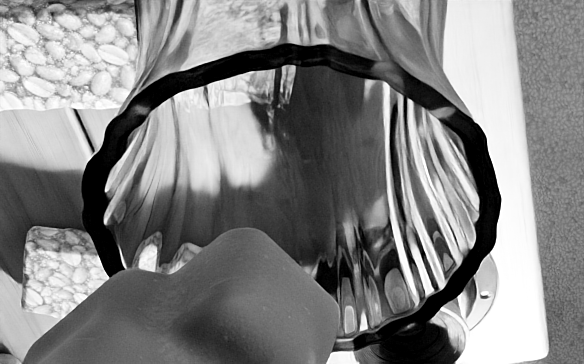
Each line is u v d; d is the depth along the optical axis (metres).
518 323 0.493
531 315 0.490
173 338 0.095
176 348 0.094
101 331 0.091
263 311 0.096
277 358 0.096
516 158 0.430
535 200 1.631
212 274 0.098
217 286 0.096
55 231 0.439
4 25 0.364
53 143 0.416
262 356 0.095
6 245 0.449
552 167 1.590
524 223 0.453
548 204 1.637
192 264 0.103
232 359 0.095
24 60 0.373
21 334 0.485
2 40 0.367
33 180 0.427
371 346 0.439
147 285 0.099
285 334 0.096
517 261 0.467
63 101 0.385
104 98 0.385
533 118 1.530
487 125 0.418
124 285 0.099
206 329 0.094
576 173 1.599
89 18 0.364
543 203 1.636
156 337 0.094
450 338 0.437
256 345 0.095
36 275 0.441
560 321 1.810
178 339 0.095
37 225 0.443
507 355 0.507
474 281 0.447
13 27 0.365
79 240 0.438
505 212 0.448
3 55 0.371
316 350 0.098
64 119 0.408
